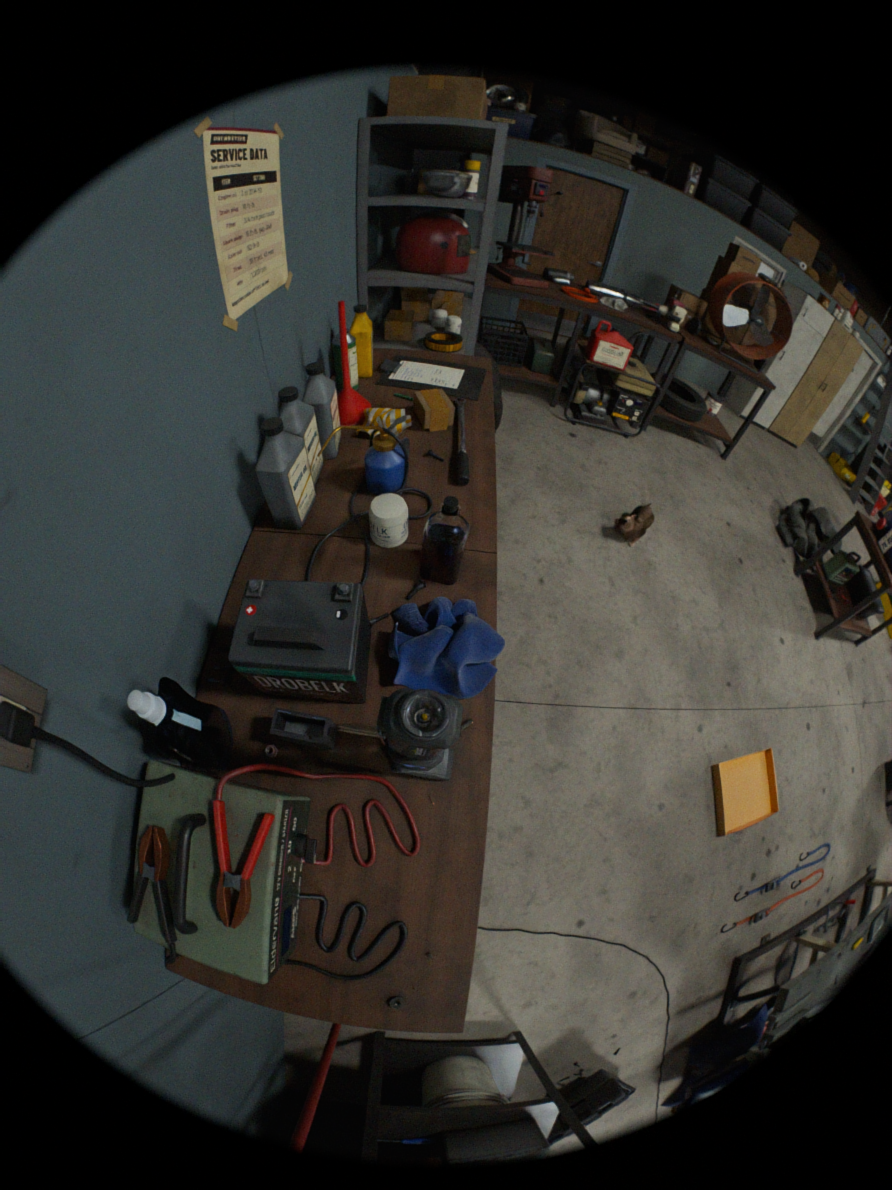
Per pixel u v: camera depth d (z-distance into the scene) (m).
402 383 1.037
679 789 1.390
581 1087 0.638
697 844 1.266
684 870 1.212
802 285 1.559
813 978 0.414
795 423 2.858
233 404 0.573
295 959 0.407
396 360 1.111
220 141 0.165
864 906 0.832
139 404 0.342
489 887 1.204
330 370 1.050
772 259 1.518
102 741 0.350
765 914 1.001
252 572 0.708
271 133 0.231
